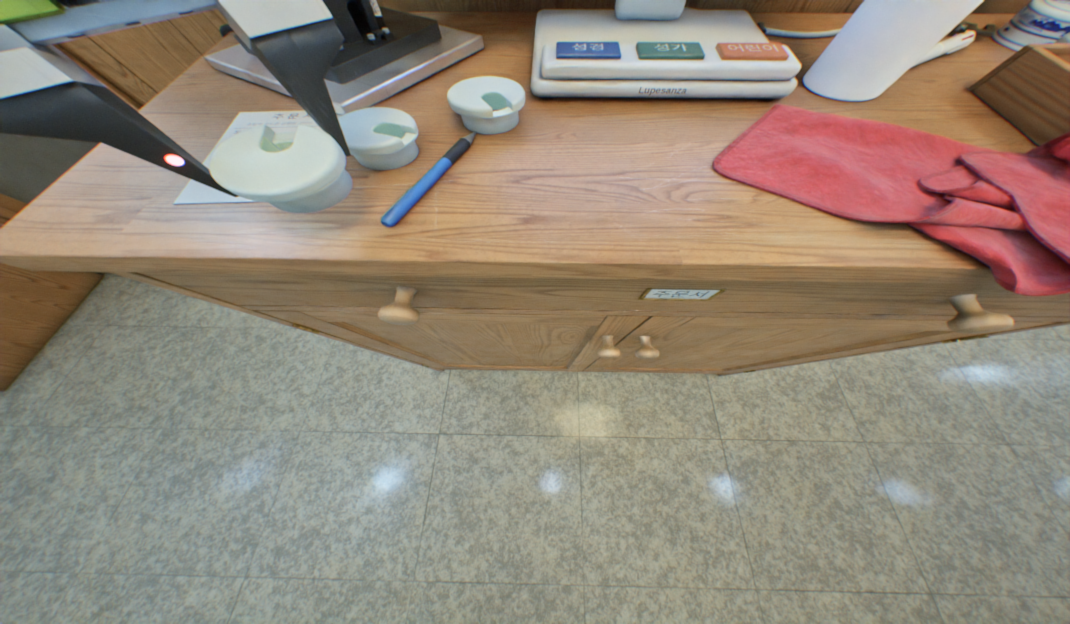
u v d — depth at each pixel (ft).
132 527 2.777
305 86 0.478
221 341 3.652
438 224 0.694
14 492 2.911
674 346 1.884
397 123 0.730
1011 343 3.609
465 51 1.042
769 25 1.190
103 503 2.866
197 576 2.610
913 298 0.929
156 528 2.773
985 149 0.776
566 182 0.761
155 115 0.907
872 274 0.671
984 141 0.835
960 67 1.029
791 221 0.696
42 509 2.845
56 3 0.356
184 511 2.834
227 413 3.254
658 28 1.023
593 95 0.906
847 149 0.788
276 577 2.606
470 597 2.540
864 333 1.472
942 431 3.147
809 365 3.488
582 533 2.746
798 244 0.663
